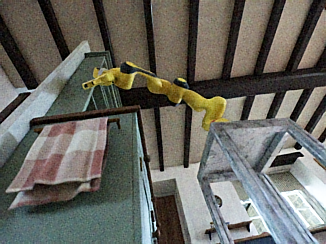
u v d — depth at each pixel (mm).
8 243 387
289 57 2264
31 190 446
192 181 3012
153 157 3058
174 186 3235
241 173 538
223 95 2220
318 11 1876
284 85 2269
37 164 504
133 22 1750
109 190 479
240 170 542
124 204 445
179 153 3100
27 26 1636
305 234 720
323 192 2886
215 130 700
